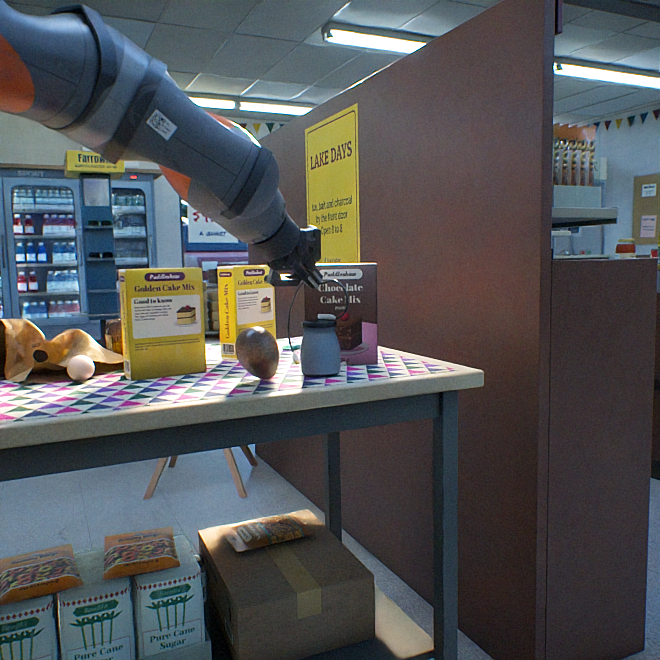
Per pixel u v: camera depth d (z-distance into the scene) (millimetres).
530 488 1340
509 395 1382
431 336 1645
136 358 1068
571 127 1376
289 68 6136
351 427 1052
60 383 1062
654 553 2009
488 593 1495
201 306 1124
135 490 2664
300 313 2467
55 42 632
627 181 8378
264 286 1331
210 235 8250
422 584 1766
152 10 4658
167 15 4762
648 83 6518
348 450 2149
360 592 1211
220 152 779
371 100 1852
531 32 1253
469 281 1485
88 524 2325
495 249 1393
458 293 1527
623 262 1372
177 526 2291
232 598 1148
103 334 3892
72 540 2193
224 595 1213
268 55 5734
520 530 1378
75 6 686
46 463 854
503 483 1420
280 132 2537
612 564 1442
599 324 1357
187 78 6399
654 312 1428
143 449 908
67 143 7344
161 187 7840
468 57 1436
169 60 5814
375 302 1167
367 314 1170
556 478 1343
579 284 1322
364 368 1146
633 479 1447
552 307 1296
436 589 1174
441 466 1133
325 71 6261
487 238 1416
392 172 1770
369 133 1875
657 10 4838
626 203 8414
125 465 2997
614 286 1367
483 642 1526
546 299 1287
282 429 998
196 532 2237
